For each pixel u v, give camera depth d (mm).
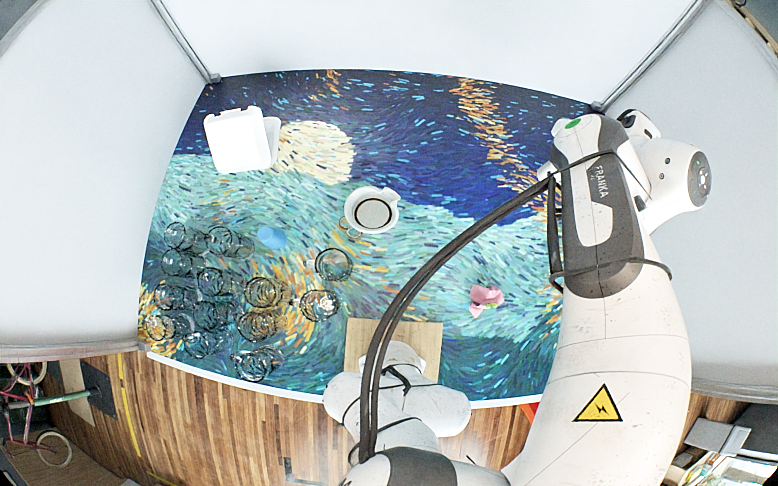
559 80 946
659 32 503
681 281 593
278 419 1335
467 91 1019
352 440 1312
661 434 61
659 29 491
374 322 771
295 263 829
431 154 934
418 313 794
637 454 59
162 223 854
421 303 802
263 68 1021
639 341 107
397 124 966
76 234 497
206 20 700
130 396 1269
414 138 950
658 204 218
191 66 896
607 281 135
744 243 347
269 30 807
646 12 454
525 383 729
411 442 251
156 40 638
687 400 71
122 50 506
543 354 755
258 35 826
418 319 790
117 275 672
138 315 756
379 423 300
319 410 1366
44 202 368
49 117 328
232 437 1268
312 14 749
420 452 137
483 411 1369
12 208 254
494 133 965
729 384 255
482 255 843
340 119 969
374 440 156
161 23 618
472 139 955
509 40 800
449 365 751
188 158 927
